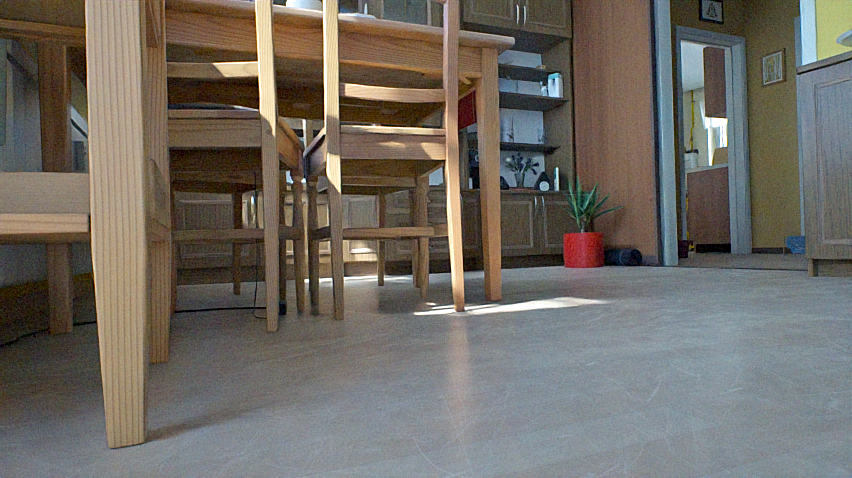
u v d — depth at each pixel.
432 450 0.430
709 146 8.216
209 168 1.418
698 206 5.668
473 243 3.288
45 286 1.766
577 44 3.829
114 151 0.451
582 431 0.464
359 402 0.570
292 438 0.467
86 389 0.660
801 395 0.549
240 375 0.710
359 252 2.987
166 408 0.569
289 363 0.776
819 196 2.024
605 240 3.615
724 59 5.346
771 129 4.878
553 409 0.527
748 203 5.064
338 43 1.237
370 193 2.206
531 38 3.831
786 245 4.780
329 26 1.226
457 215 1.329
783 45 4.760
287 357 0.820
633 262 3.275
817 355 0.728
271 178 1.099
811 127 2.048
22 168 1.170
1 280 1.030
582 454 0.414
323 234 1.372
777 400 0.535
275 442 0.459
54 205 0.511
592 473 0.379
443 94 1.329
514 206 3.456
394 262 3.050
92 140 0.445
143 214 0.459
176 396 0.615
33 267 1.228
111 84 0.451
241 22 1.285
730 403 0.529
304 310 1.443
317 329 1.096
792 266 2.809
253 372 0.725
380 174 1.637
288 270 2.909
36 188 0.505
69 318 1.148
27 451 0.455
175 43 1.228
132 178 0.456
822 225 2.018
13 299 1.438
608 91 3.553
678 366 0.689
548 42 3.917
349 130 1.260
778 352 0.754
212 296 1.986
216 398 0.602
